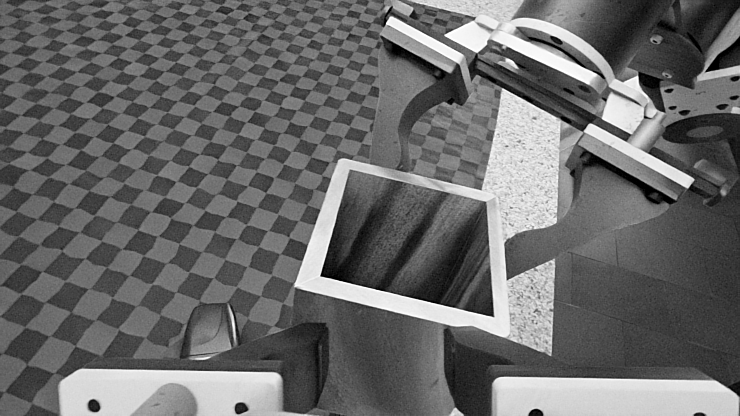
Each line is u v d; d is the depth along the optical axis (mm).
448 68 206
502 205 490
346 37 667
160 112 522
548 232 196
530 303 416
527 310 411
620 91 197
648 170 176
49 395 324
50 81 535
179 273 396
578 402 83
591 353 1284
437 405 199
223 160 486
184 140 498
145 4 664
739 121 340
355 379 196
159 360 96
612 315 1371
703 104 326
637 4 185
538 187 513
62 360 340
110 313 366
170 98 539
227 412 87
